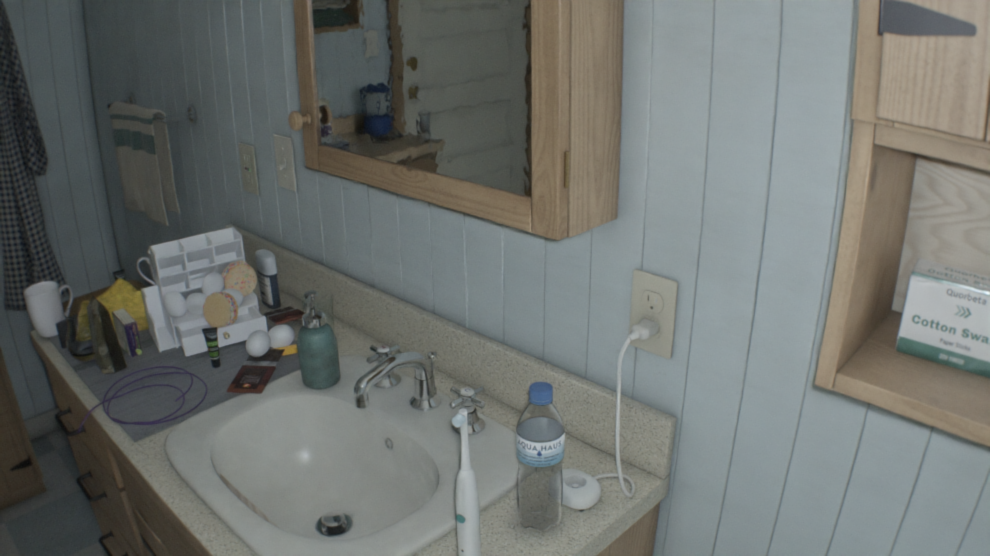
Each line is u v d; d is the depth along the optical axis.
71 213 2.493
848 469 0.881
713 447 1.025
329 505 1.231
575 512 1.023
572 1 0.842
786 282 0.877
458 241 1.273
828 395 0.876
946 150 0.531
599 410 1.130
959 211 0.692
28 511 2.178
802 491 0.939
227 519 0.989
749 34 0.812
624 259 1.041
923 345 0.670
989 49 0.456
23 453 2.109
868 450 0.854
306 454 1.312
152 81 1.999
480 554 0.917
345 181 1.453
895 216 0.689
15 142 2.151
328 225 1.543
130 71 2.104
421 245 1.346
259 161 1.672
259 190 1.710
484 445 1.152
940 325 0.653
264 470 1.266
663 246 0.989
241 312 1.568
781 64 0.797
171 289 1.531
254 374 1.341
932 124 0.506
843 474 0.888
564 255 1.117
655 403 1.078
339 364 1.329
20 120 2.191
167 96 1.948
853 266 0.618
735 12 0.815
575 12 0.851
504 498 1.055
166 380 1.346
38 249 2.278
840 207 0.800
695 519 1.086
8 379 2.044
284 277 1.698
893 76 0.517
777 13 0.780
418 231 1.340
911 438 0.808
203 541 0.960
